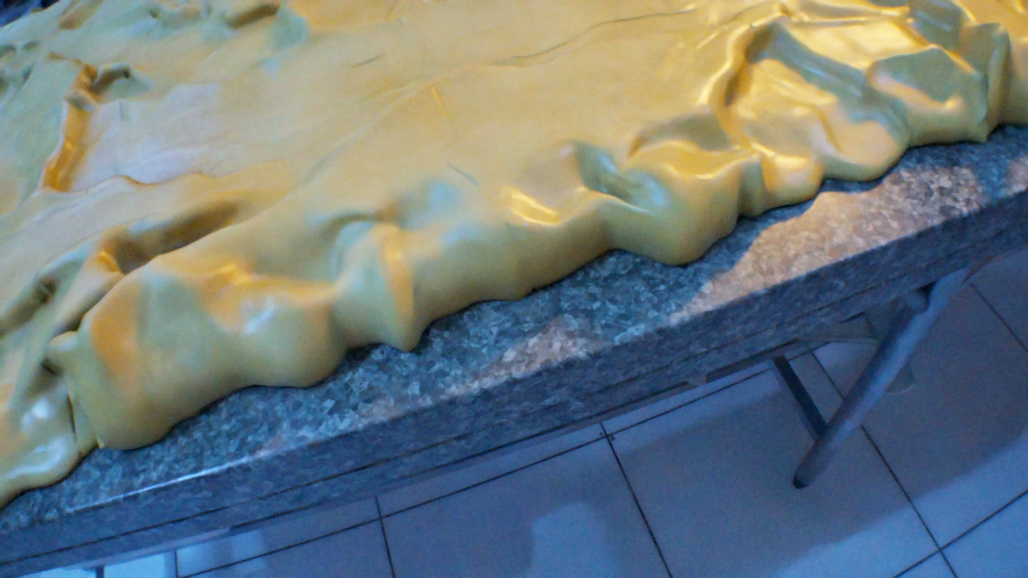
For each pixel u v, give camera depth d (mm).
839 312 291
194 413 255
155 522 259
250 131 366
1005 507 865
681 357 273
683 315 250
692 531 965
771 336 286
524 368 247
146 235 285
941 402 1010
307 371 248
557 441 1106
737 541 940
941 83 287
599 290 265
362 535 1048
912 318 552
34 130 415
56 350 230
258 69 401
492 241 248
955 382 1027
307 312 241
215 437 249
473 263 254
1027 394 976
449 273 254
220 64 427
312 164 326
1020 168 269
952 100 281
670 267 267
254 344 241
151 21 505
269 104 376
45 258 304
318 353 247
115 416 233
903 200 269
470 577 976
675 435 1075
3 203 357
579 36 365
